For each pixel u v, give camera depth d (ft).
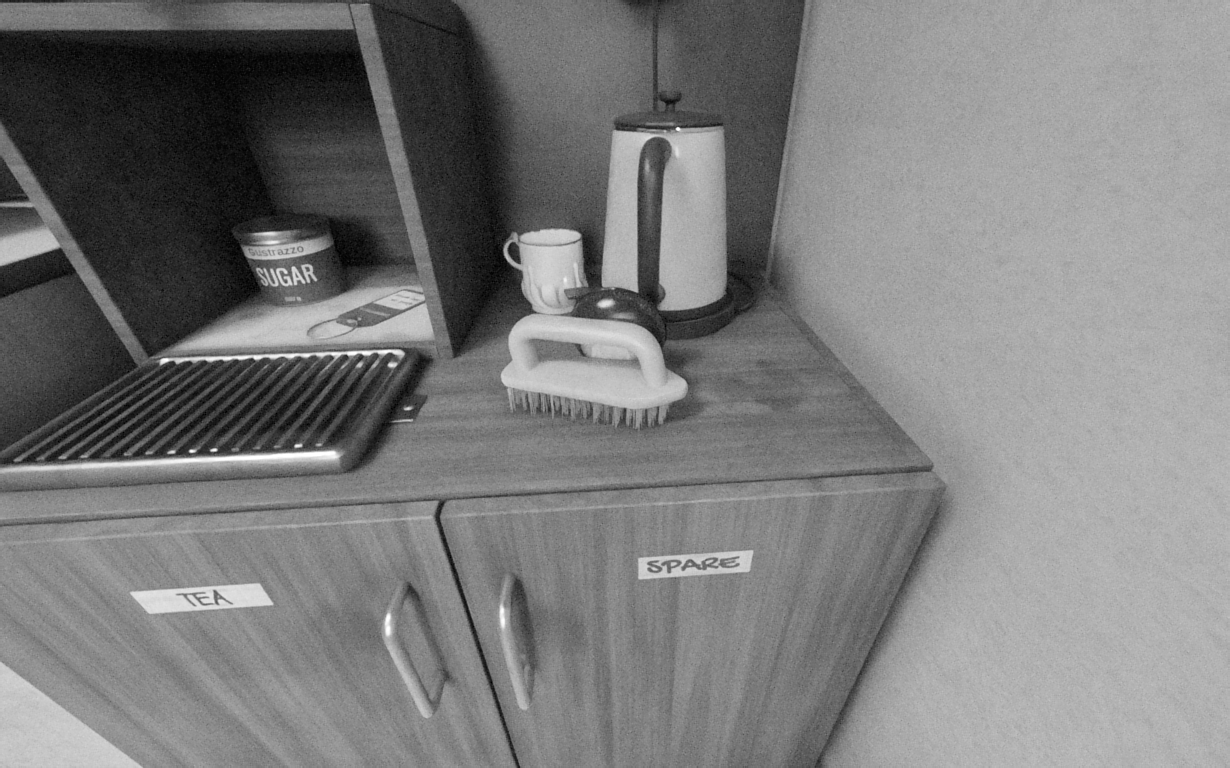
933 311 1.343
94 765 1.730
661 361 1.253
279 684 1.364
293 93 1.981
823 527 1.173
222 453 1.119
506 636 1.101
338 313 1.862
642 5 1.954
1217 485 0.733
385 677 1.385
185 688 1.340
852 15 1.688
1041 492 1.032
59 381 1.467
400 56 1.299
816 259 2.054
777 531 1.168
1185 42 0.748
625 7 1.953
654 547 1.166
